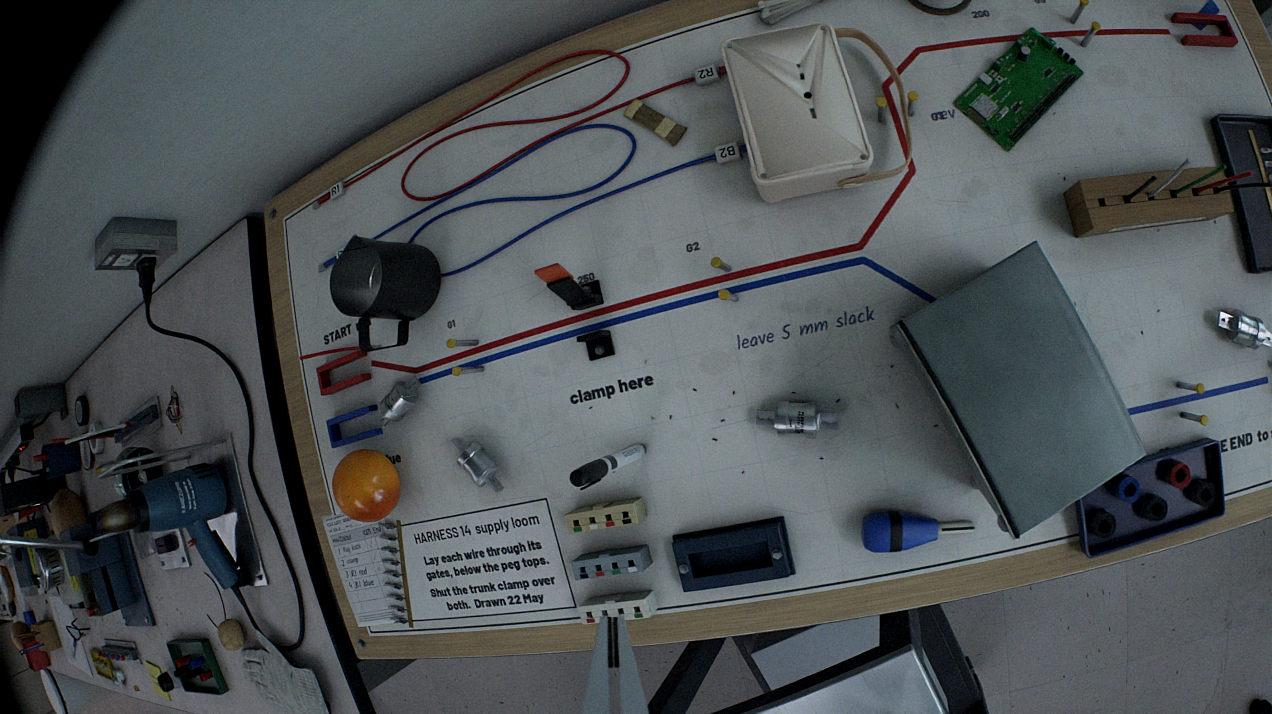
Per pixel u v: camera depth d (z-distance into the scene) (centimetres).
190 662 84.4
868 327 53.0
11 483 81.7
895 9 47.8
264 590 79.2
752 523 57.3
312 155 64.8
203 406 77.9
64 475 99.0
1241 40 38.3
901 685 65.0
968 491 52.9
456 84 61.9
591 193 56.9
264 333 73.9
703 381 57.0
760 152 46.1
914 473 53.8
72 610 109.9
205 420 78.1
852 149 45.0
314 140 61.4
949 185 49.6
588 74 55.2
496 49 57.2
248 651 80.7
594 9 54.6
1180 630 123.7
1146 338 47.1
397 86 57.5
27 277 48.8
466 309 61.5
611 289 57.7
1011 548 52.6
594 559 59.2
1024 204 48.2
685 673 96.3
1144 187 36.3
